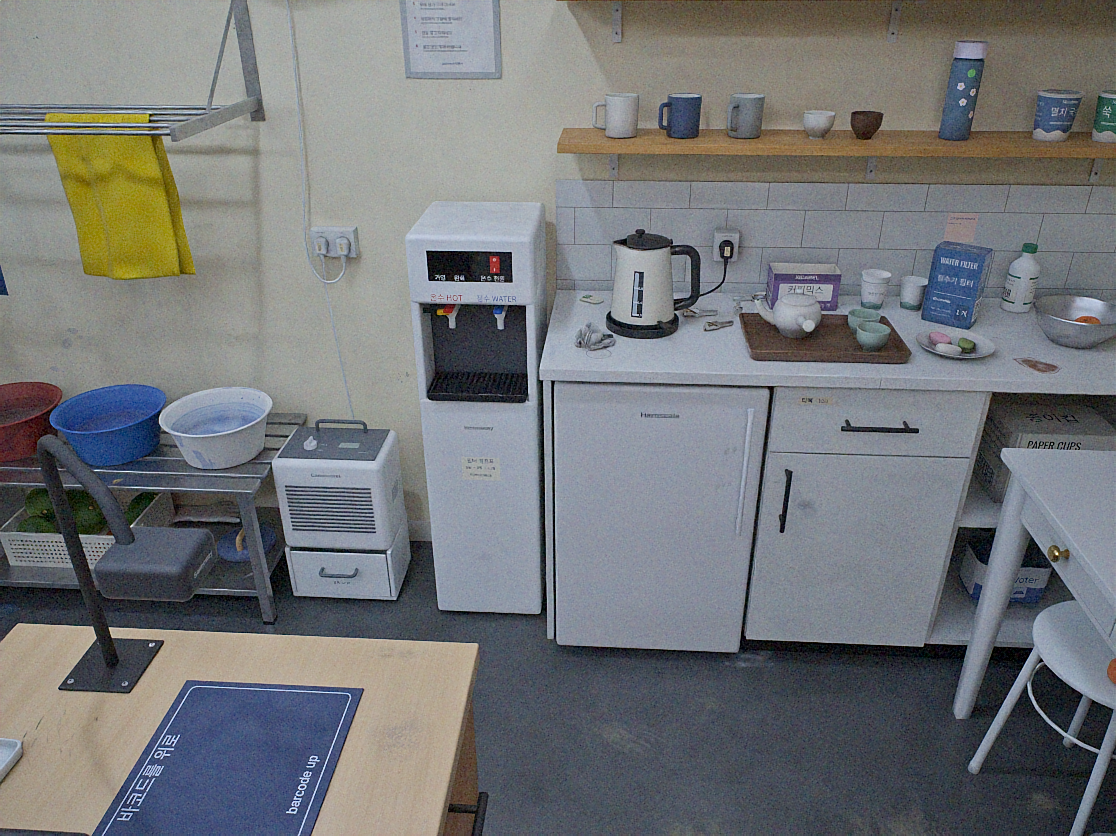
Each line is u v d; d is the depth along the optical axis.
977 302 2.116
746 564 2.180
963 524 2.116
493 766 2.048
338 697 1.035
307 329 2.523
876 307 2.245
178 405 2.431
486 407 2.192
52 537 2.481
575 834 1.888
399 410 2.628
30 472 2.348
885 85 2.115
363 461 2.356
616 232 2.318
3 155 2.343
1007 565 1.938
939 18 2.040
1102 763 1.685
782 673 2.310
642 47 2.112
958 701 2.159
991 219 2.237
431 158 2.270
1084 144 1.982
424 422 2.225
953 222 2.245
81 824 0.888
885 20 2.049
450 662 1.090
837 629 2.255
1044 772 2.027
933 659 2.354
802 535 2.126
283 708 1.020
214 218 2.385
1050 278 2.298
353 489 2.379
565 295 2.365
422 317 2.120
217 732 0.989
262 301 2.491
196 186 2.347
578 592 2.256
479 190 2.301
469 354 2.256
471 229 2.035
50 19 2.173
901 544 2.119
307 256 2.357
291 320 2.513
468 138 2.240
